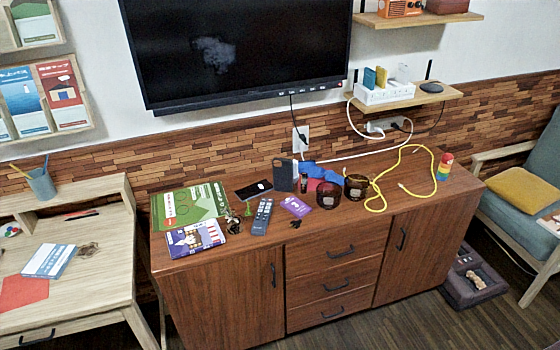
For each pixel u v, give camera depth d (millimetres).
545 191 1651
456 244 1504
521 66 1586
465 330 1595
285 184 1301
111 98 1113
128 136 1205
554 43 1567
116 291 989
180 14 969
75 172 1215
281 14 1054
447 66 1453
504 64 1546
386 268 1431
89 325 1008
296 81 1202
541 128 1902
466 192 1294
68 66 988
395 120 1486
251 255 1124
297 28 1095
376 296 1545
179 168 1337
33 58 974
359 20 1139
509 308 1672
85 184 1210
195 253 1089
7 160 1116
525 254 1605
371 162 1469
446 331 1598
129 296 974
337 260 1287
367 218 1195
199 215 1226
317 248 1208
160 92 1079
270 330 1434
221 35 1037
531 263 1579
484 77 1554
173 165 1319
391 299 1610
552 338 1524
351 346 1565
